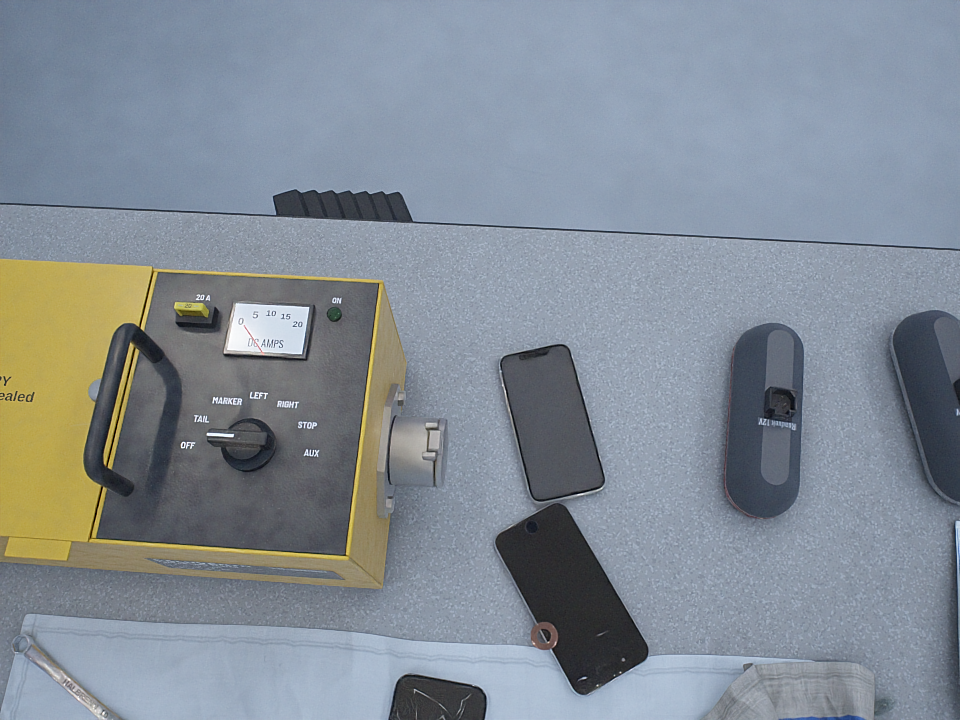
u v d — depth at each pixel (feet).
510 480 2.248
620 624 2.078
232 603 2.141
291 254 2.518
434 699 2.018
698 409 2.313
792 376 2.170
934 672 2.048
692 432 2.288
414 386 2.353
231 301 1.867
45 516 1.686
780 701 2.016
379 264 2.499
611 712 2.026
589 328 2.409
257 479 1.715
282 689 2.059
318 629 2.111
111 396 1.602
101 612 2.138
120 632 2.116
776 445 2.102
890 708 2.019
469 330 2.414
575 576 2.126
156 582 2.164
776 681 2.035
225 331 1.840
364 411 1.766
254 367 1.807
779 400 2.132
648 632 2.097
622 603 2.099
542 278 2.472
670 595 2.129
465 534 2.196
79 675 2.079
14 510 1.692
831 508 2.204
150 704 2.051
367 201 5.133
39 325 1.846
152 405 1.779
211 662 2.086
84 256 2.529
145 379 1.802
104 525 1.685
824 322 2.403
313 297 1.867
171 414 1.771
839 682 1.992
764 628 2.095
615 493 2.230
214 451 1.739
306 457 1.730
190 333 1.840
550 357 2.345
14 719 2.043
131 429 1.760
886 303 2.422
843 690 1.976
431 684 2.031
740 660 2.065
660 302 2.436
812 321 2.405
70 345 1.826
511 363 2.342
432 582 2.152
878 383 2.331
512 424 2.279
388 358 2.015
